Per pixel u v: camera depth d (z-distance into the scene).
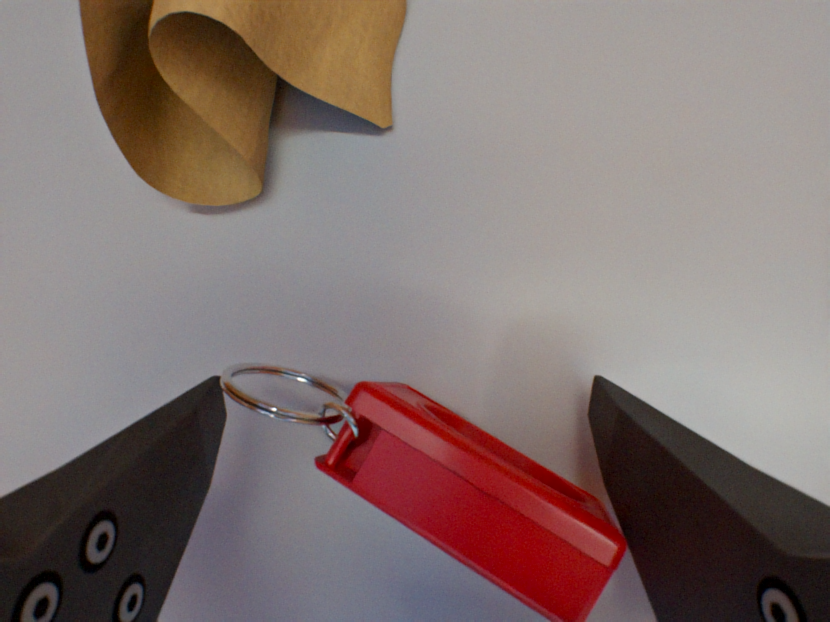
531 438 0.142
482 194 0.151
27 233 0.174
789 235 0.137
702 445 0.097
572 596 0.104
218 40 0.130
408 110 0.157
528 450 0.142
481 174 0.151
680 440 0.098
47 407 0.167
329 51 0.137
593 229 0.145
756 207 0.138
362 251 0.155
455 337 0.148
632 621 0.134
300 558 0.150
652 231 0.142
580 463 0.140
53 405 0.167
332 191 0.158
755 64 0.142
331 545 0.149
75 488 0.084
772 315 0.135
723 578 0.083
